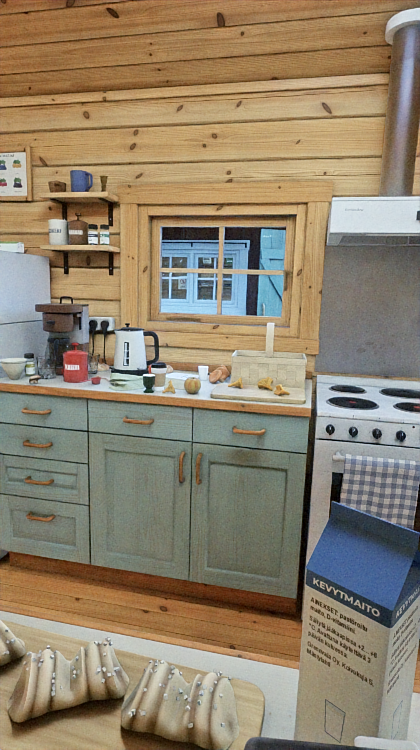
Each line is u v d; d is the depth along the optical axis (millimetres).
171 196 2213
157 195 2227
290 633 1809
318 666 368
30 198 2372
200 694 406
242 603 1953
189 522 1865
